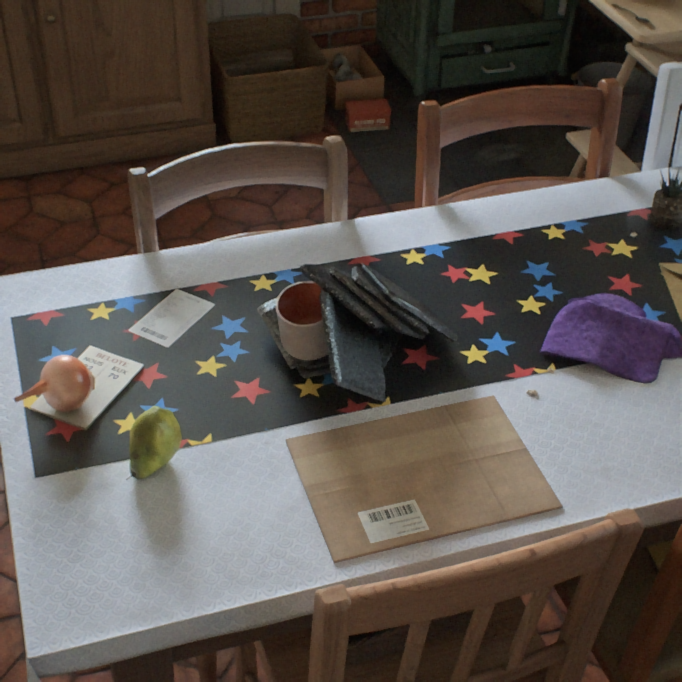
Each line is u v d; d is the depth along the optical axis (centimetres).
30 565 129.9
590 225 186.2
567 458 144.9
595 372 157.9
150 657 134.7
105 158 343.3
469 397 153.4
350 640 159.1
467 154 353.7
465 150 355.5
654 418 151.0
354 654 153.4
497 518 136.3
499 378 156.4
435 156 188.0
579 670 147.7
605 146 196.7
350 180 340.4
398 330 149.0
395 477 141.1
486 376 156.7
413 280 173.5
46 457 143.1
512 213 188.6
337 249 179.5
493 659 157.6
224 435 146.7
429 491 139.4
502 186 200.6
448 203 197.5
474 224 185.8
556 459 144.7
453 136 190.2
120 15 315.2
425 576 116.9
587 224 186.4
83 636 122.6
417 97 360.8
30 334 161.7
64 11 310.3
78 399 145.4
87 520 135.3
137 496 138.4
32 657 120.3
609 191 194.4
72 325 163.5
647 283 174.2
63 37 314.0
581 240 182.8
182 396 152.3
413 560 131.5
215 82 360.9
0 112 322.2
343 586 117.4
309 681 130.5
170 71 330.9
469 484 140.5
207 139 350.2
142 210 175.5
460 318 166.5
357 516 136.1
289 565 130.7
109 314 165.6
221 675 207.6
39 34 313.4
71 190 333.0
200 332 162.8
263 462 143.3
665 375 157.8
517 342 162.5
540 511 137.3
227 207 327.9
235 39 374.6
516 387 155.2
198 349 159.9
